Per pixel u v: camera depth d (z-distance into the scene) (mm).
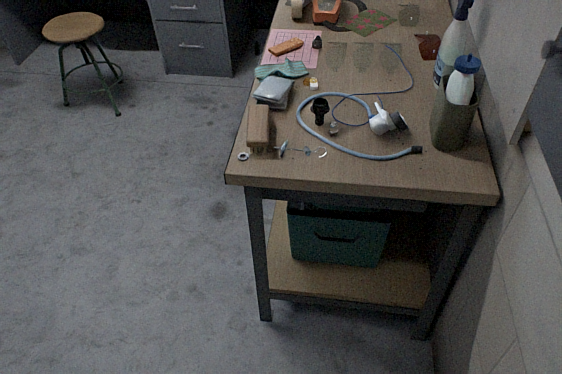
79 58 3031
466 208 1094
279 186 1085
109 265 1863
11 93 2759
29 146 2407
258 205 1194
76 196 2142
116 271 1841
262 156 1118
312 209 1400
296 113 1227
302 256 1563
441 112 1054
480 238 1168
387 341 1604
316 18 1573
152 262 1866
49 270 1854
